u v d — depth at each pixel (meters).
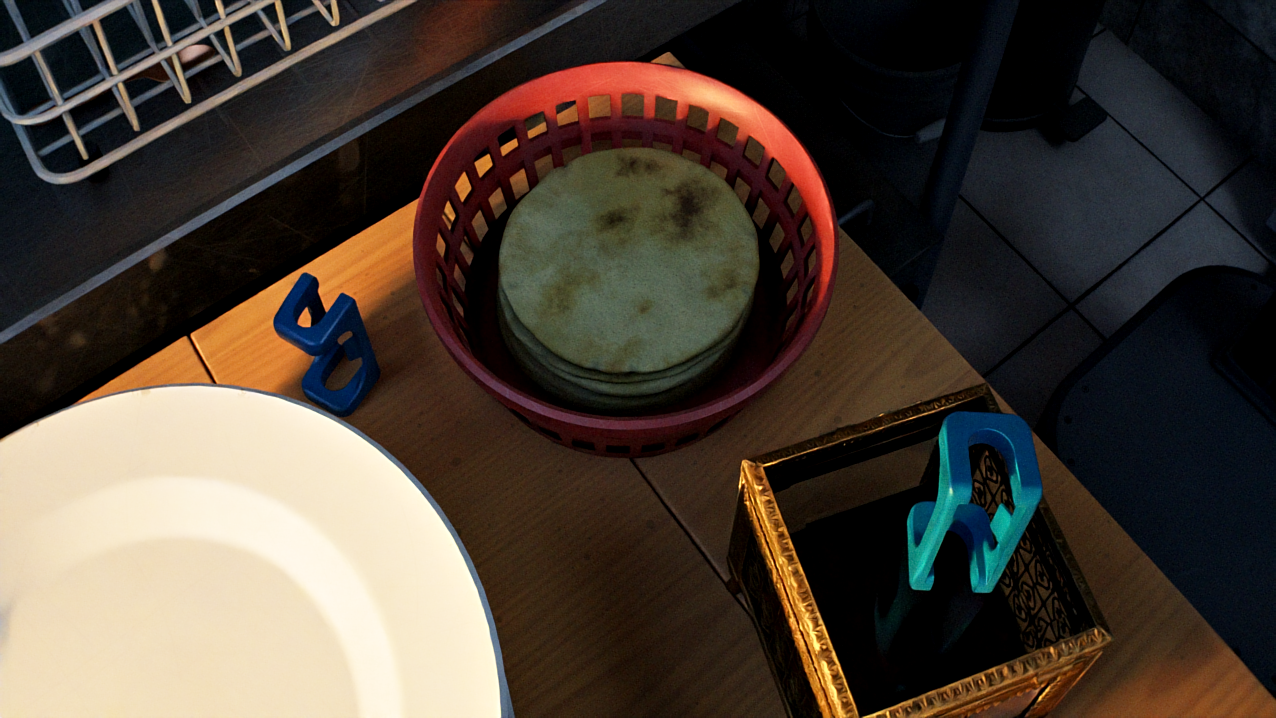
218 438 0.422
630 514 0.517
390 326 0.566
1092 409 1.307
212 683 0.391
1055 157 1.831
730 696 0.476
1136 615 0.492
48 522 0.409
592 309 0.519
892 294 0.576
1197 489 1.256
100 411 0.426
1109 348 1.350
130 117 0.607
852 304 0.573
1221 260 1.732
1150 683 0.477
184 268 0.606
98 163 0.590
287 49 0.627
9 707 0.385
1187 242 1.748
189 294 0.620
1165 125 1.871
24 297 0.575
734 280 0.526
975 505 0.400
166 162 0.619
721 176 0.614
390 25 0.671
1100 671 0.480
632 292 0.523
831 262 0.508
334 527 0.407
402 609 0.391
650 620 0.492
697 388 0.541
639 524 0.514
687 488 0.523
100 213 0.602
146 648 0.397
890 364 0.556
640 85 0.573
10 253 0.589
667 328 0.514
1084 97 1.839
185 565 0.412
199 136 0.629
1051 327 1.667
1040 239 1.748
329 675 0.393
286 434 0.422
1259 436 1.289
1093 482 1.261
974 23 1.137
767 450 0.533
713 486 0.524
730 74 1.444
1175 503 1.247
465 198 0.559
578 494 0.521
